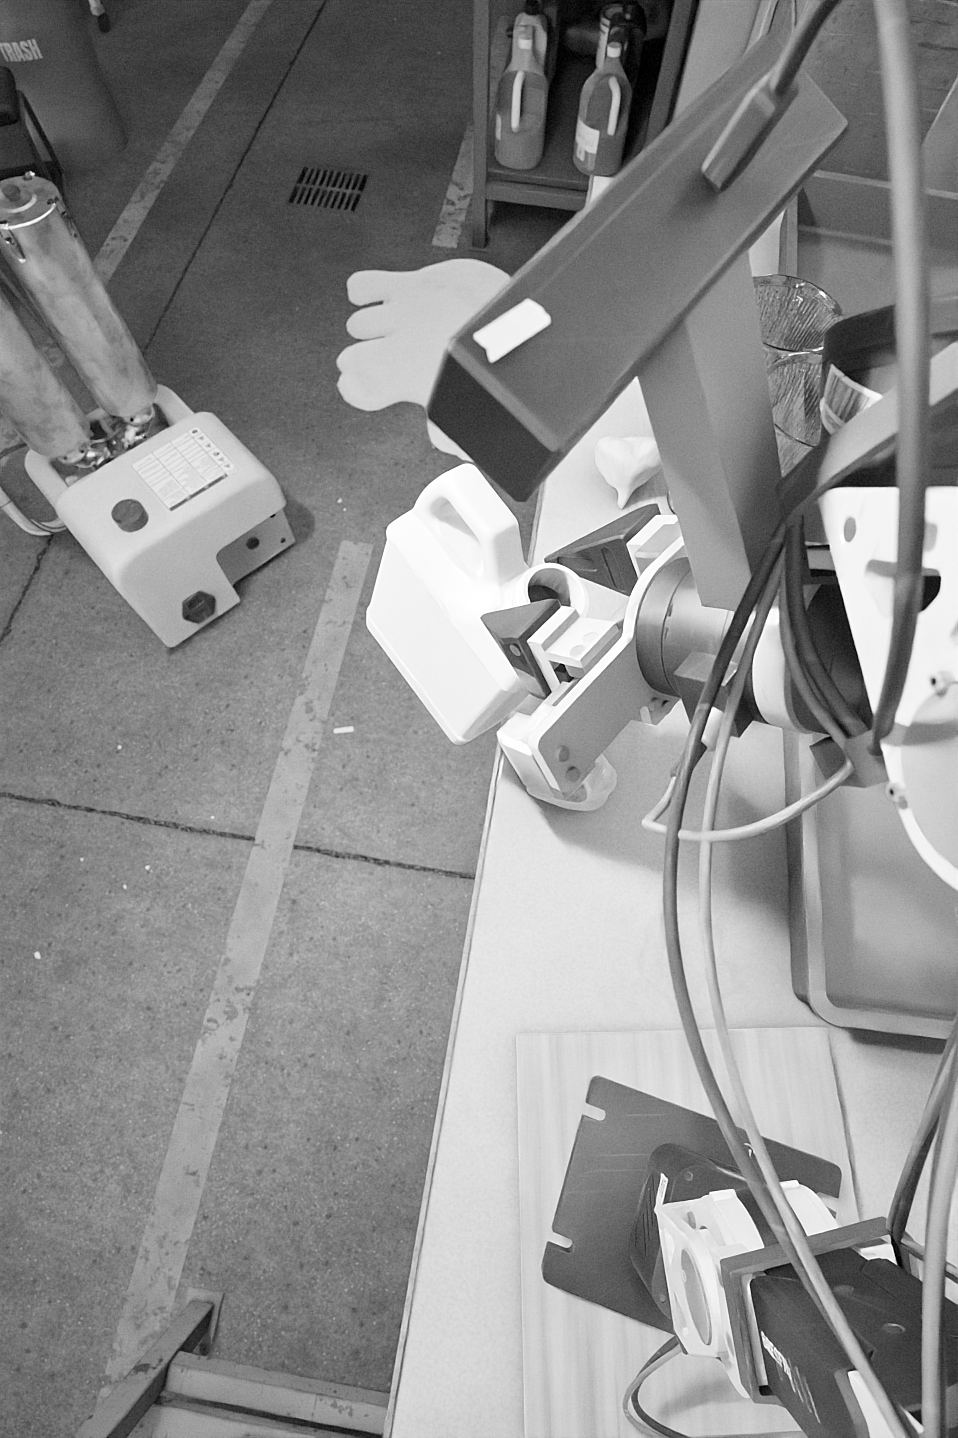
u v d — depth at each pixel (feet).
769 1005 1.606
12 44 6.603
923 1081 1.551
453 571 1.122
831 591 0.626
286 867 4.846
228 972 4.567
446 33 9.174
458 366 0.400
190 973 4.557
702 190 0.453
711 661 0.705
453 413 0.441
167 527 4.503
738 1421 1.284
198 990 4.519
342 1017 4.485
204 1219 4.031
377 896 4.790
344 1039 4.434
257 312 6.973
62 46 6.810
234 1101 4.276
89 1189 4.069
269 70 8.708
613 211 0.430
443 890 4.819
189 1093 4.284
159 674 5.387
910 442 0.295
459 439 0.462
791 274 2.312
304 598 5.686
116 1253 3.951
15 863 4.795
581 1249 1.362
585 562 1.010
